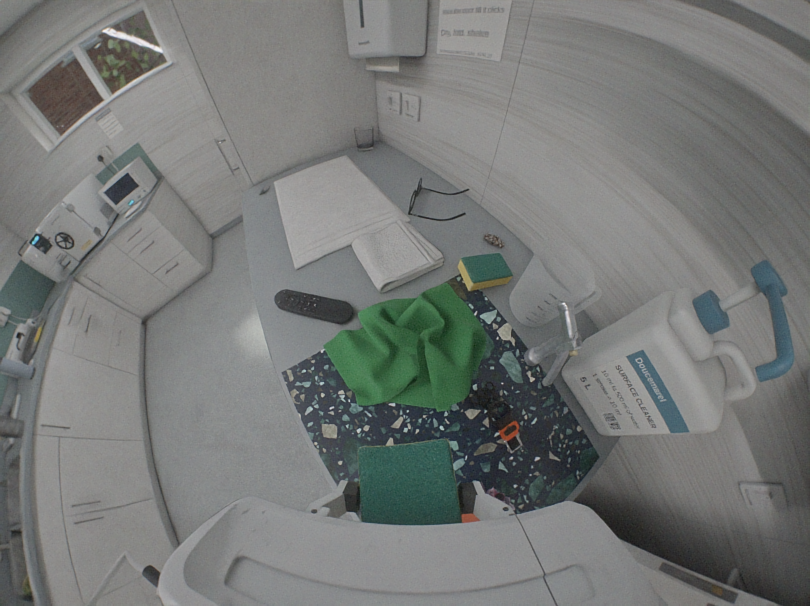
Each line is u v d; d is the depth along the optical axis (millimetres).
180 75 590
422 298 377
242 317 1392
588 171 258
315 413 322
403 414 324
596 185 259
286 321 401
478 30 216
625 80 115
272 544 52
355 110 639
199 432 979
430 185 605
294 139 619
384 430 312
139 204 788
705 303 103
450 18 226
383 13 227
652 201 182
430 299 403
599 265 330
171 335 1304
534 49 181
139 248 934
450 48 289
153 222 912
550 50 164
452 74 344
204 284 1546
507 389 337
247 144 529
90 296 725
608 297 336
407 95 494
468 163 508
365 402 321
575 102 199
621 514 383
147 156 830
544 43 161
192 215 1475
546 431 296
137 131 648
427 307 367
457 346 354
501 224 527
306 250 478
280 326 396
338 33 358
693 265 155
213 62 258
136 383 964
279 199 591
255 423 1057
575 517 57
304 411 323
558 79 193
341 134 703
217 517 54
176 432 949
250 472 908
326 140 693
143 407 965
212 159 1257
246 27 227
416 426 315
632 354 182
